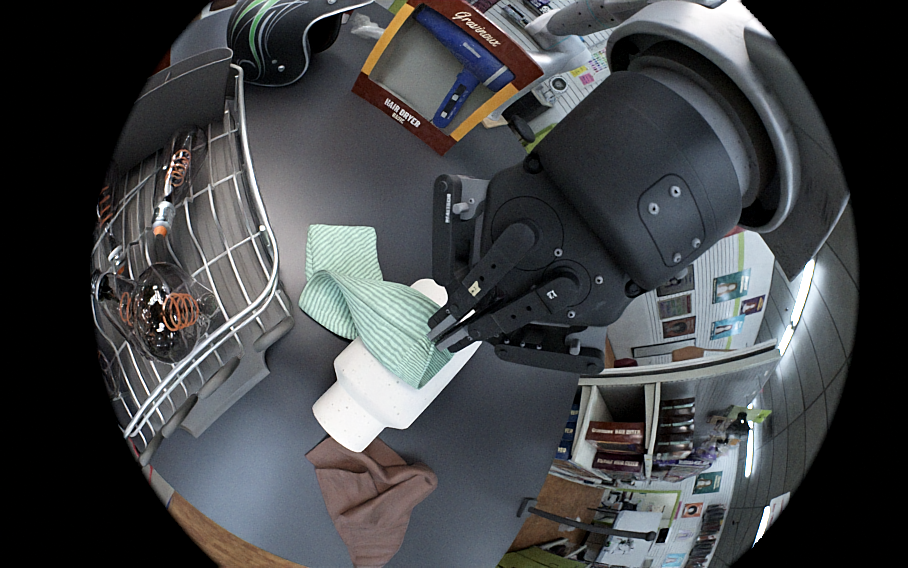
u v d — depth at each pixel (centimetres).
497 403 38.8
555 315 9.3
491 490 31.8
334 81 26.8
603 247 7.2
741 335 204.3
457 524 24.3
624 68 5.3
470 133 53.9
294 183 22.1
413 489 21.8
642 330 342.4
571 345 9.6
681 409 53.4
